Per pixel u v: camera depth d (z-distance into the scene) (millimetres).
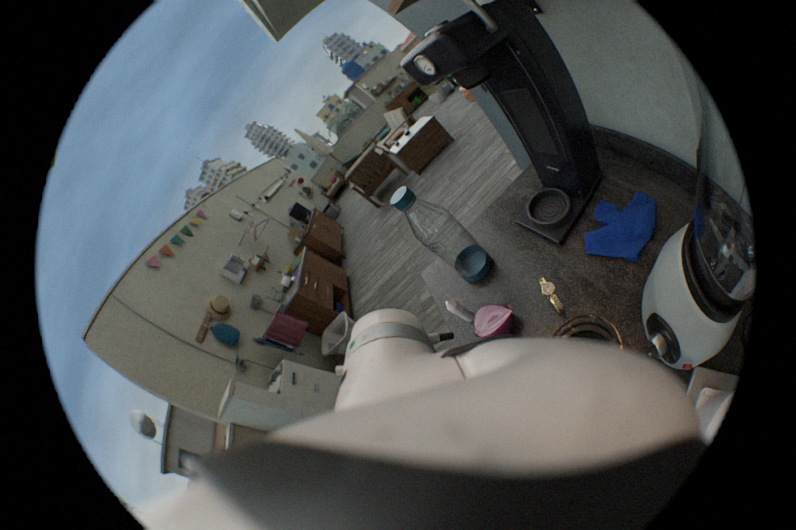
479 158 2180
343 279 2917
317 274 2557
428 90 5396
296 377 1448
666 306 106
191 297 1493
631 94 131
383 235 2990
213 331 1461
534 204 415
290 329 1978
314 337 2448
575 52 166
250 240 2723
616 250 248
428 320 1704
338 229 4208
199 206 2230
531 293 361
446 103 4026
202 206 2282
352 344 158
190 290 1523
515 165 1716
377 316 203
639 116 152
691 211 113
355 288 2873
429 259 2045
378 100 5623
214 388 1165
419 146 2820
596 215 300
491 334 330
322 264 2797
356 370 122
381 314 205
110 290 690
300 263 2468
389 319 195
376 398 96
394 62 4874
